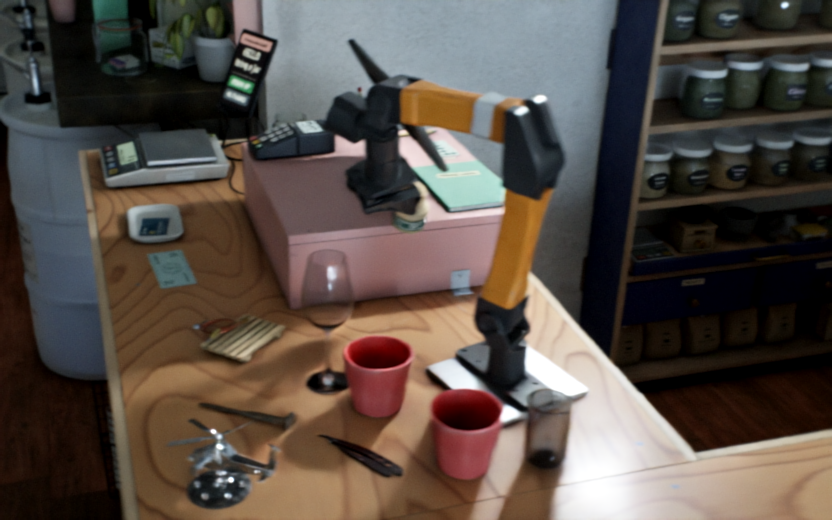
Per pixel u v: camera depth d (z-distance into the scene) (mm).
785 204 3639
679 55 3212
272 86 2867
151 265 2062
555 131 1554
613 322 3324
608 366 1797
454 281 2010
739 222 3389
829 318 3679
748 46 3005
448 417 1550
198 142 2495
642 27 2959
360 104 1654
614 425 1645
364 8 2852
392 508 1451
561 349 1840
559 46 3091
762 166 3264
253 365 1757
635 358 3506
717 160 3235
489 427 1463
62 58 3132
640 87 3004
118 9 3187
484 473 1523
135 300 1937
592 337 3478
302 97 2908
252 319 1860
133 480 1490
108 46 3211
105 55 3181
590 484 1515
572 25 3074
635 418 1664
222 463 1441
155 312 1901
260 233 2161
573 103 3192
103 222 2225
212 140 2559
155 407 1642
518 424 1636
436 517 1438
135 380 1706
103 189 2378
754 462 1579
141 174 2375
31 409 3321
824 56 3198
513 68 3075
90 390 3421
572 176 3310
